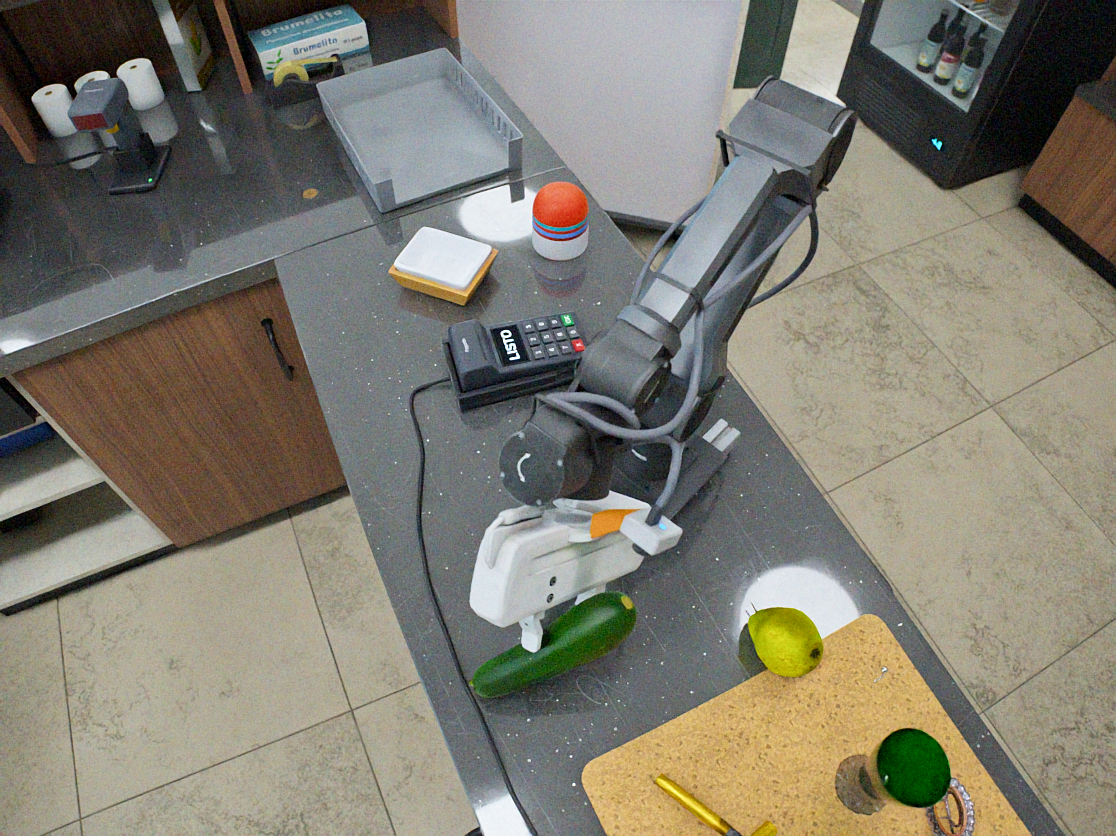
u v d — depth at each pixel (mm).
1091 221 2066
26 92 1322
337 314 1007
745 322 2042
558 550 592
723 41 1623
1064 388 1895
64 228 1141
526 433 541
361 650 1522
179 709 1441
